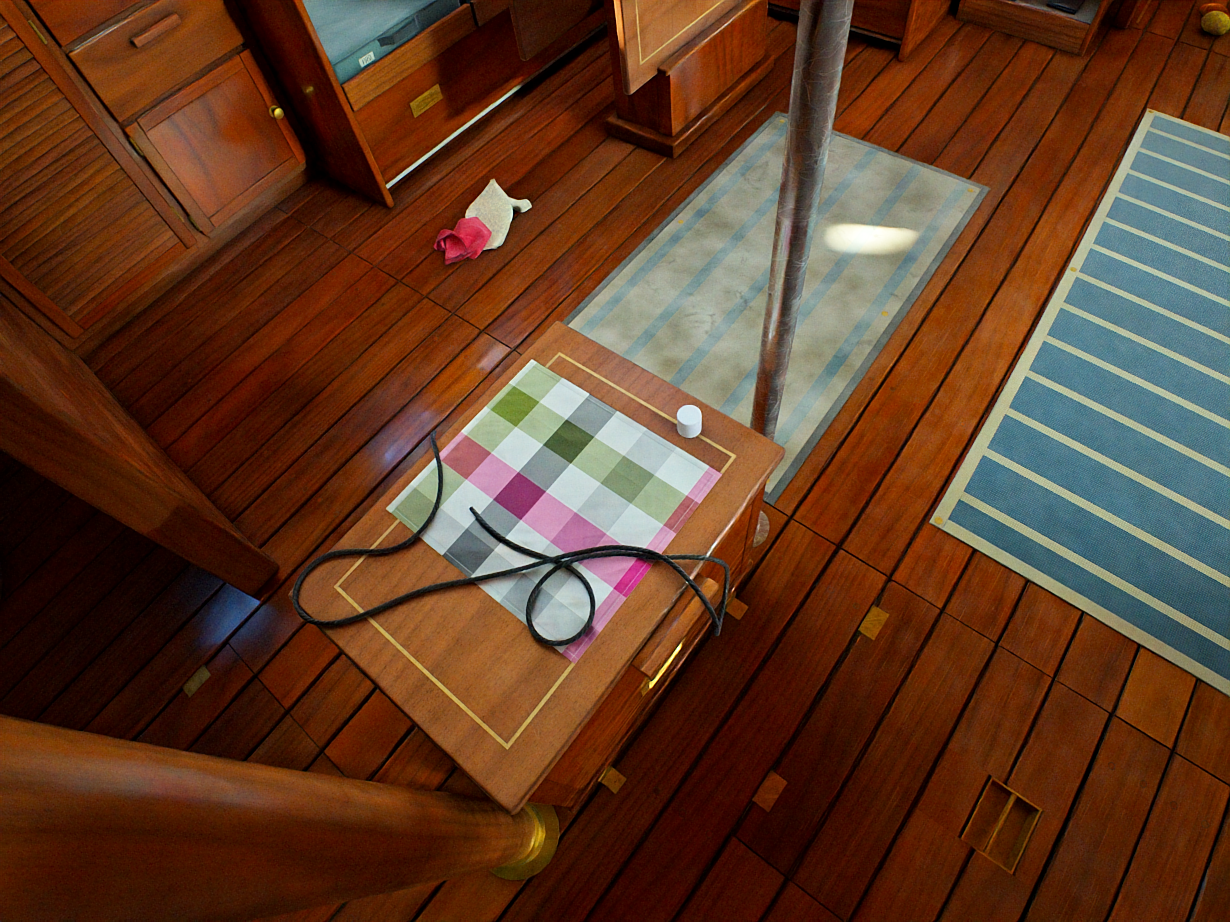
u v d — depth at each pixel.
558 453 0.882
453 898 1.020
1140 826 0.958
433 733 0.714
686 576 0.762
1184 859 0.926
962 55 2.062
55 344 1.553
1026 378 1.403
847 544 1.262
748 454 0.852
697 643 1.162
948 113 1.908
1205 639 1.085
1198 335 1.412
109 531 1.456
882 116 1.937
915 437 1.363
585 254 1.743
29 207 1.436
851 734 1.088
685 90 1.815
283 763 1.157
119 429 1.262
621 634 0.750
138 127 1.534
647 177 1.891
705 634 1.186
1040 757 1.032
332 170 1.998
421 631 0.776
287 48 1.595
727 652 1.183
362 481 1.452
